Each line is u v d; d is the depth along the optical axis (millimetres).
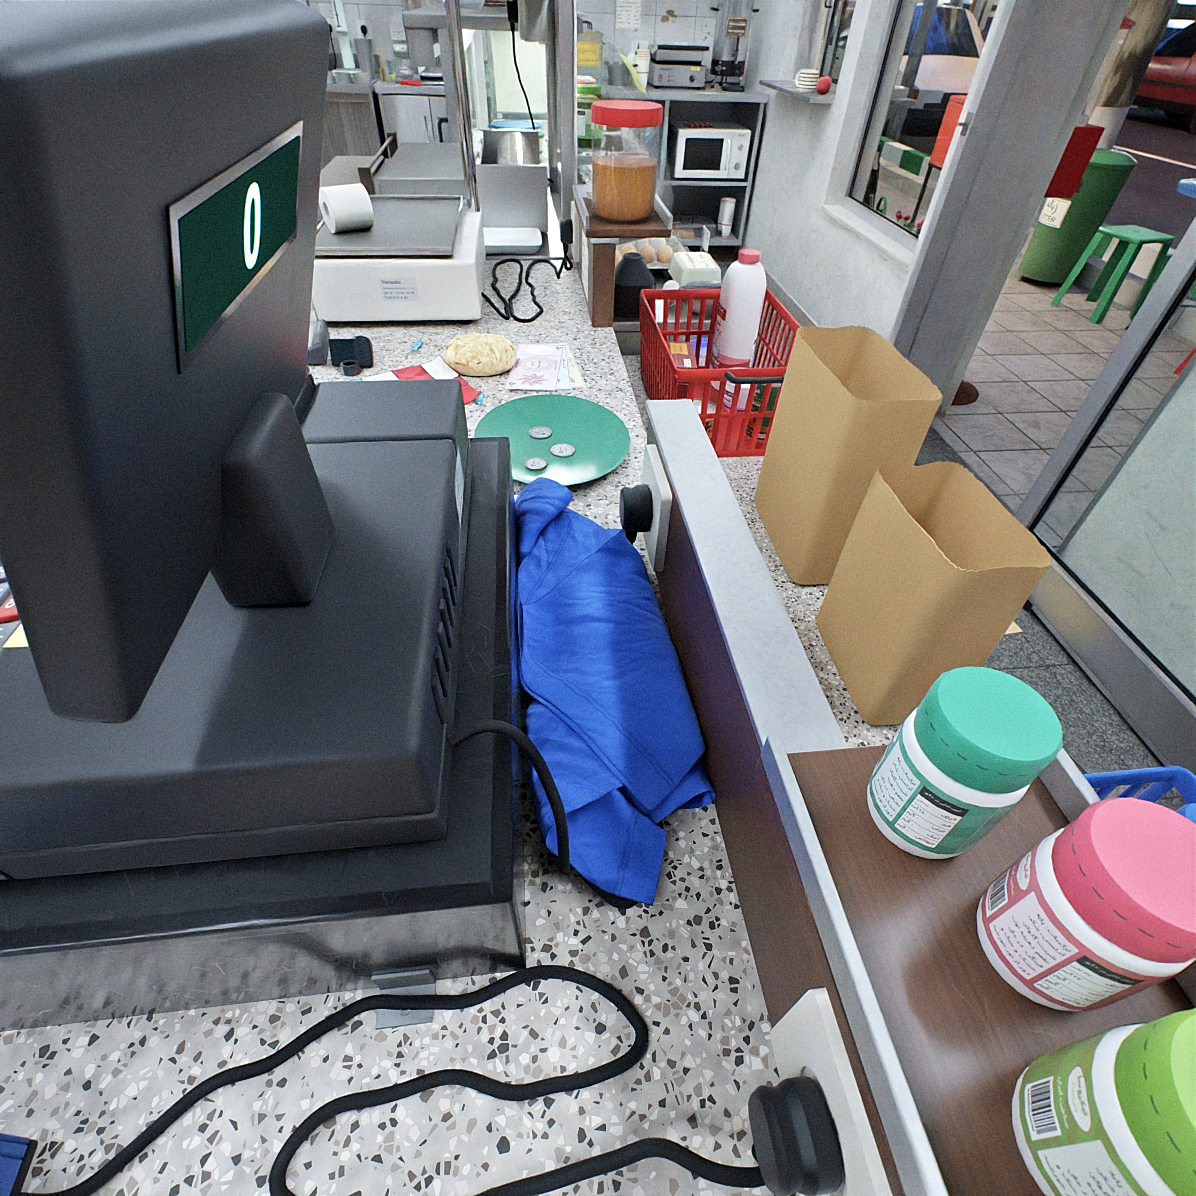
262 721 246
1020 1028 216
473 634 391
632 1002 341
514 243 1342
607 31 3829
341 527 335
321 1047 323
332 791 249
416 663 270
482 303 1092
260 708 251
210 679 260
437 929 292
